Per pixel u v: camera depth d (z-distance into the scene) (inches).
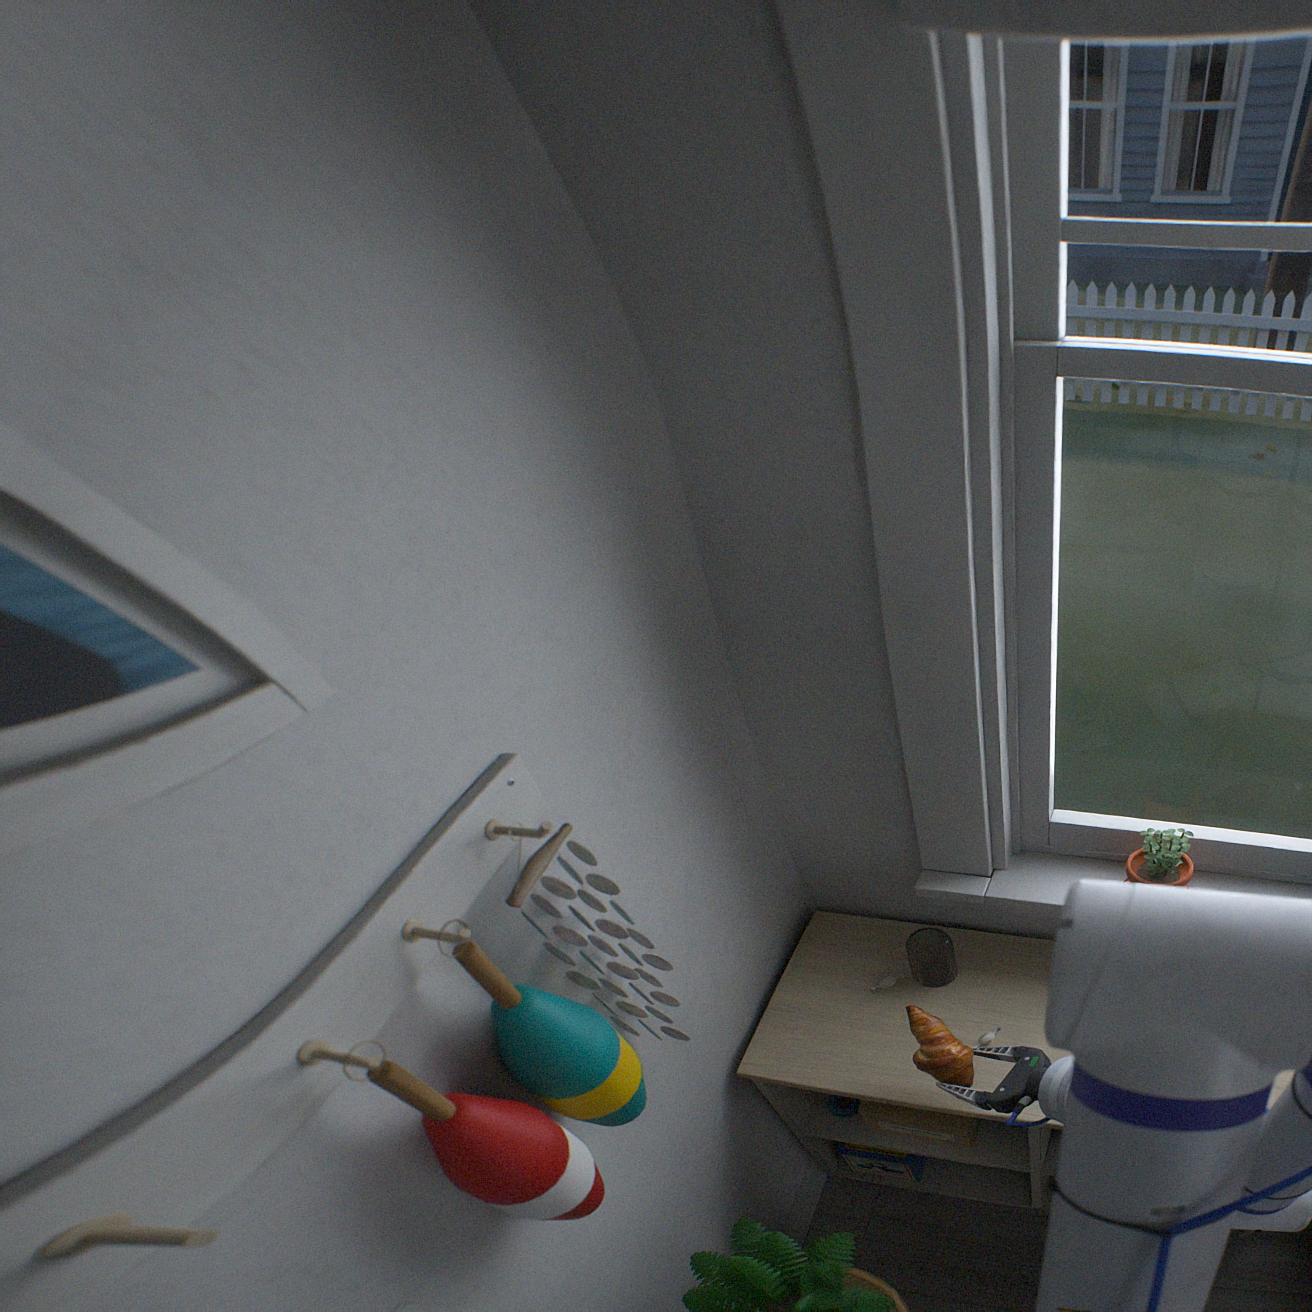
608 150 22.76
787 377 26.89
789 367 26.55
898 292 23.46
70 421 15.18
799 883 55.70
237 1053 17.92
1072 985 18.74
